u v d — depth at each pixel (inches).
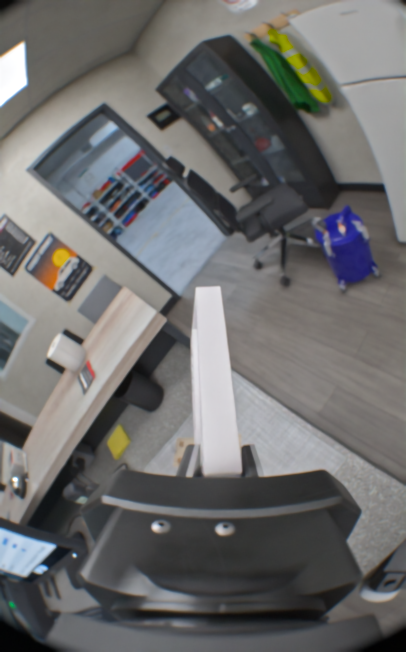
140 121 71.38
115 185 278.88
